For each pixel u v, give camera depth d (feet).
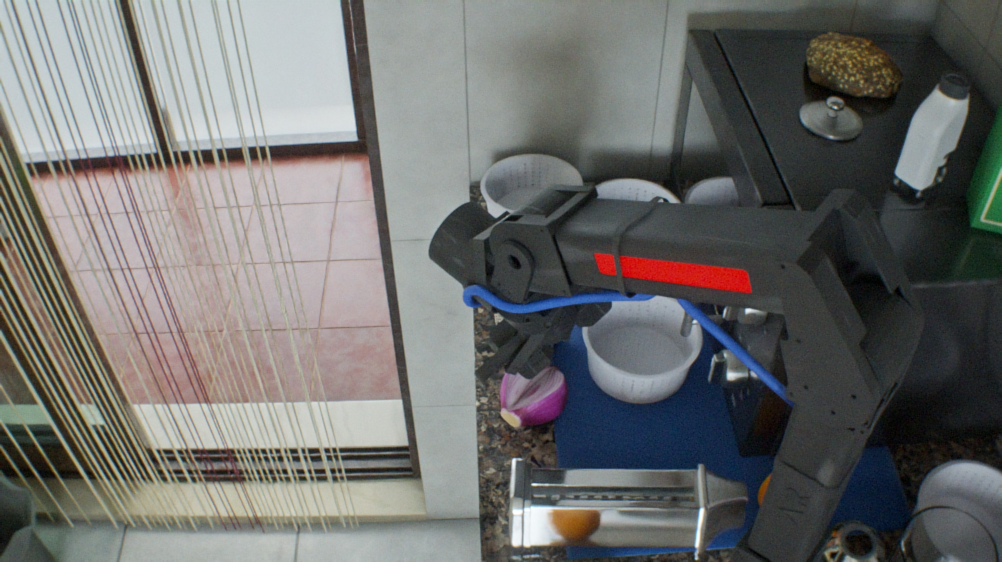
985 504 2.738
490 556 2.723
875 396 1.595
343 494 5.702
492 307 2.385
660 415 3.101
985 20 3.116
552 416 2.985
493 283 2.272
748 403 2.790
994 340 2.531
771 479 2.014
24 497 5.358
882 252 1.677
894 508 2.786
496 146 3.950
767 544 2.153
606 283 2.023
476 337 3.382
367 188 8.800
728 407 3.028
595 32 3.563
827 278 1.561
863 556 2.572
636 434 3.045
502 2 3.452
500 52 3.614
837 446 1.793
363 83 4.005
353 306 7.646
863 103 2.985
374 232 8.328
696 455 2.976
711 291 1.806
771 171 2.706
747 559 2.219
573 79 3.720
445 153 3.965
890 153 2.773
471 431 5.430
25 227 4.687
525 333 2.511
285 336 7.401
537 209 2.148
